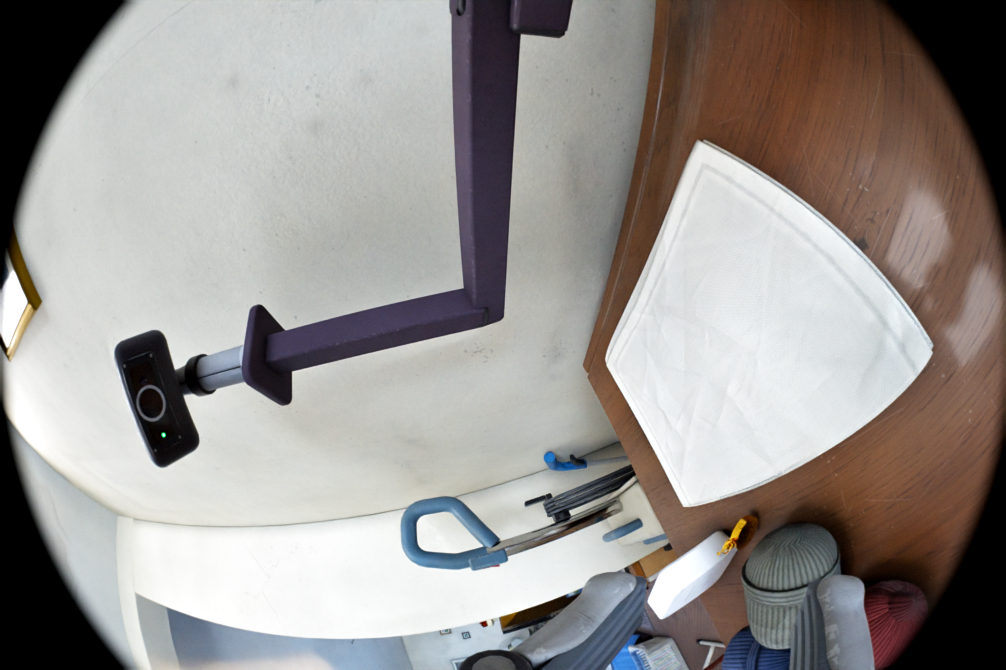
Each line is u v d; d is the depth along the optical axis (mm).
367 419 386
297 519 621
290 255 202
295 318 242
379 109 155
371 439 425
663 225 193
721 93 110
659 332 223
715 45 94
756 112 96
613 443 865
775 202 105
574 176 237
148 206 110
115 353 81
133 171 83
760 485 139
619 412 323
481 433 517
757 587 90
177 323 184
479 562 413
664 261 200
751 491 152
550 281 316
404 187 201
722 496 172
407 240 233
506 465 684
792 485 118
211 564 465
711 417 181
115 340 145
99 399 158
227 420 294
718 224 145
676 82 135
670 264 195
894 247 51
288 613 448
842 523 76
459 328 215
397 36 122
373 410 375
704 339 178
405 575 592
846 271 77
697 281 174
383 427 411
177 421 120
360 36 114
